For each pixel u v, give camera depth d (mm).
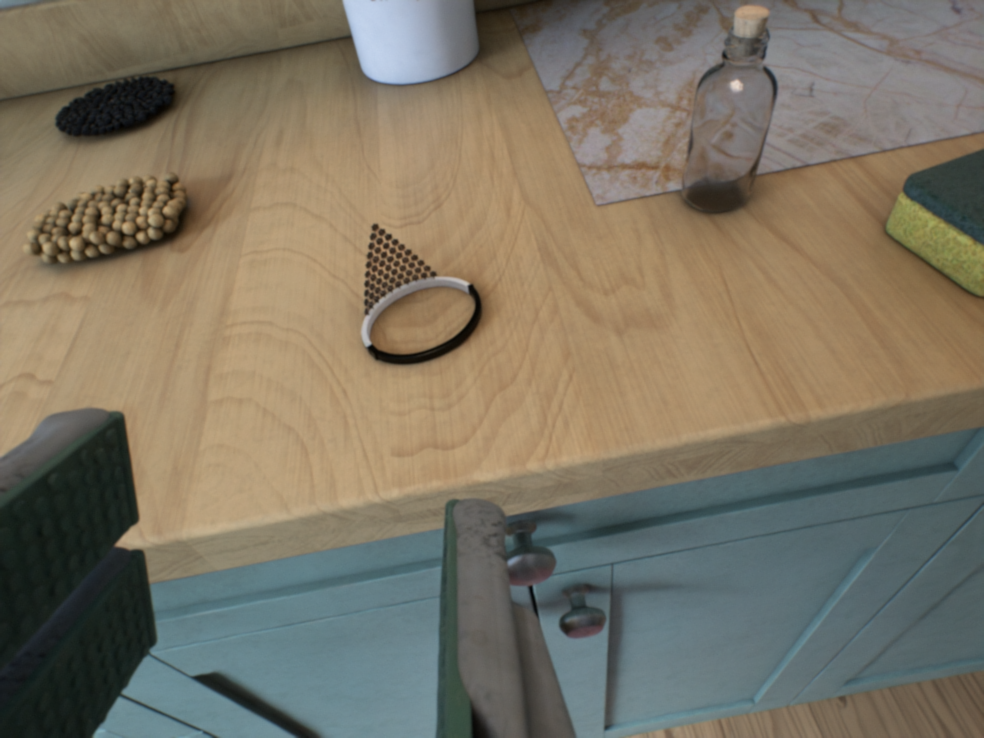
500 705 88
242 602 398
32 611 103
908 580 552
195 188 446
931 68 427
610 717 818
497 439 271
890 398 261
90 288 381
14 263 410
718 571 469
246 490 269
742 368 280
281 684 538
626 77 474
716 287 316
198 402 307
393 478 264
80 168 488
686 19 529
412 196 405
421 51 495
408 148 447
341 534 276
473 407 284
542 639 109
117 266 393
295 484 268
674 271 328
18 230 437
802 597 563
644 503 385
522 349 304
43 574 105
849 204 346
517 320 318
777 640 656
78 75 591
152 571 276
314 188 427
